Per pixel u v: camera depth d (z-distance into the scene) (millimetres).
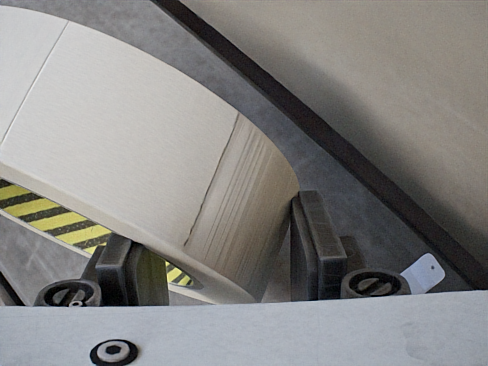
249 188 115
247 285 120
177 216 102
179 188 102
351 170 205
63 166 93
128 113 99
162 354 54
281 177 124
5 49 98
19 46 98
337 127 203
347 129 197
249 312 61
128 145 98
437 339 54
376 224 195
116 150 97
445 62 124
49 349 55
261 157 117
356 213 197
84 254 193
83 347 55
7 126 93
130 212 97
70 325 59
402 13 123
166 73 103
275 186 123
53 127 94
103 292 102
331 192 201
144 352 54
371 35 141
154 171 100
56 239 184
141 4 238
